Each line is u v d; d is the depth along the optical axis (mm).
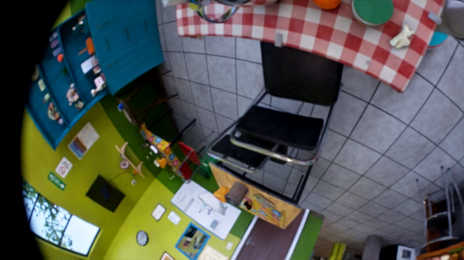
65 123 575
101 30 480
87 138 991
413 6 139
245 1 192
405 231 2025
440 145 881
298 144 551
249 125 632
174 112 2409
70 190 734
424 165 1096
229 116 1841
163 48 1389
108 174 1477
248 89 1429
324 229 3306
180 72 1608
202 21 353
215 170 1208
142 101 1786
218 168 1144
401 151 1150
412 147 1062
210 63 1354
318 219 2671
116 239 1613
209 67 1397
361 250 3642
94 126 1072
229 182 1258
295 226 2629
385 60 264
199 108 1989
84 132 922
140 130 1879
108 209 1406
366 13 147
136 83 1536
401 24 185
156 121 2093
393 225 2041
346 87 1031
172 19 1034
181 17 352
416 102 814
